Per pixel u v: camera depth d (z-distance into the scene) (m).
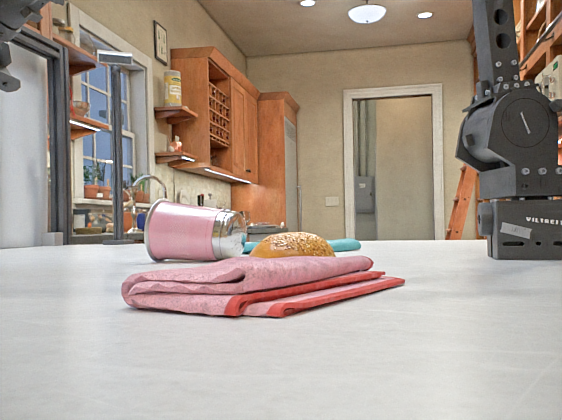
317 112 7.009
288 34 6.376
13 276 0.555
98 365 0.184
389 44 6.812
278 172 6.225
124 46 3.887
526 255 0.648
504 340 0.212
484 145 0.644
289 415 0.131
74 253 1.051
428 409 0.135
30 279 0.515
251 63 7.161
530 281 0.420
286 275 0.301
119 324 0.260
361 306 0.300
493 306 0.297
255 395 0.147
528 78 4.228
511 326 0.240
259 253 0.475
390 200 8.045
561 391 0.150
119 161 1.575
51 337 0.235
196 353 0.196
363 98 6.923
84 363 0.187
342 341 0.211
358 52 6.937
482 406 0.137
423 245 1.119
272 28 6.179
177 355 0.194
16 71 1.540
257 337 0.222
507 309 0.287
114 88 1.585
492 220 0.677
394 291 0.365
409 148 8.013
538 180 0.644
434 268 0.547
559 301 0.315
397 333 0.226
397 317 0.264
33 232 1.581
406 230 8.001
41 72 1.649
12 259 0.886
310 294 0.314
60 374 0.175
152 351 0.202
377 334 0.224
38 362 0.192
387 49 6.879
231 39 6.515
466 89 6.718
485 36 0.675
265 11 5.700
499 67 0.669
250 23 6.021
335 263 0.361
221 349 0.202
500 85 0.650
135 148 4.218
